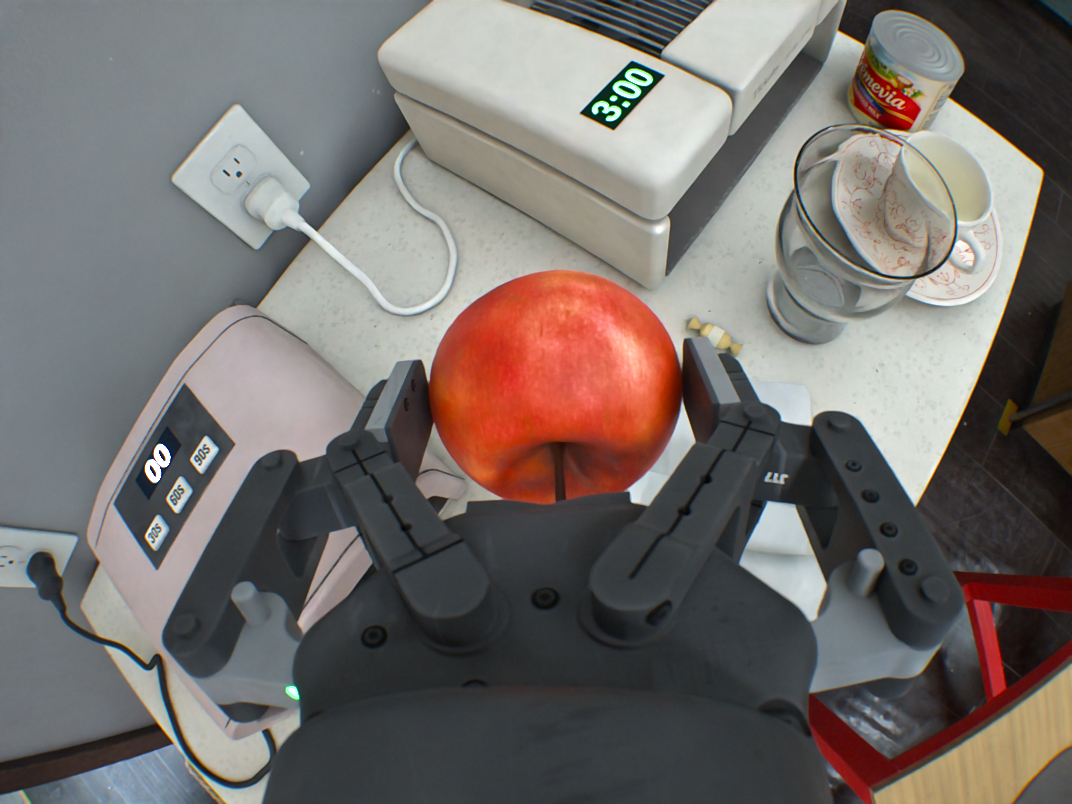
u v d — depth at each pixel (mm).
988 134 377
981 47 1197
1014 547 918
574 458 161
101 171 261
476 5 310
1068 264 1019
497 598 86
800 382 360
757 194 395
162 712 372
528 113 283
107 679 521
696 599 83
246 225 392
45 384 302
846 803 859
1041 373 929
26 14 153
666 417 150
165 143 291
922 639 71
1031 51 1169
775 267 380
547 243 410
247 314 347
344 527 130
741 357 370
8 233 222
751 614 79
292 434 305
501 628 81
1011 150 370
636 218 309
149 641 388
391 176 447
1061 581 558
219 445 305
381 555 90
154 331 375
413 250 426
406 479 106
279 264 456
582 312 143
